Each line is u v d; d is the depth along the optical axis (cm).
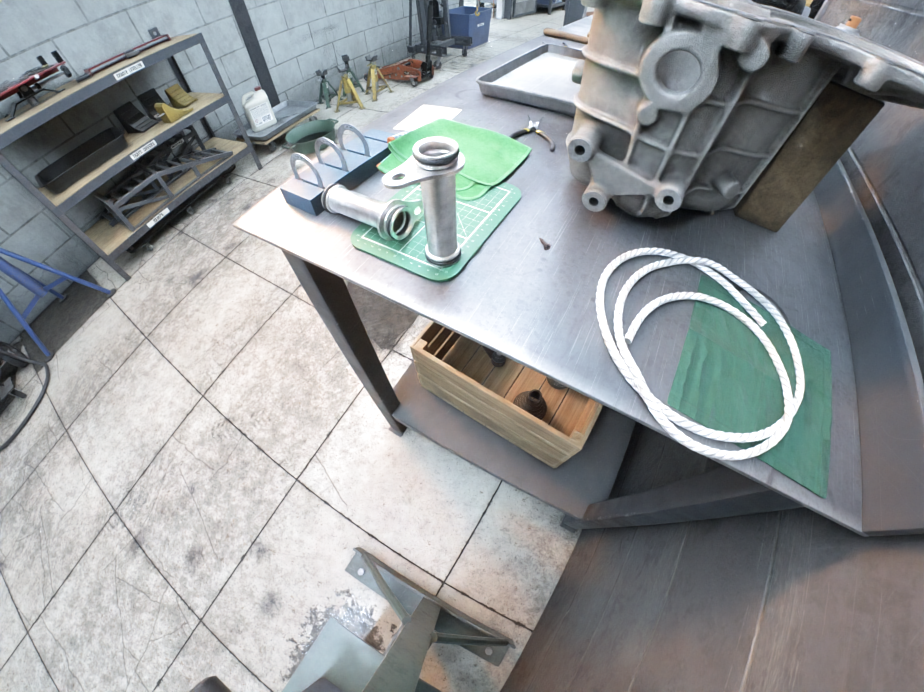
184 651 76.5
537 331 28.5
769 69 19.6
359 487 106.0
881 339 23.3
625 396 25.4
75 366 129.7
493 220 35.0
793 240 35.6
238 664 76.3
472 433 94.8
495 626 84.6
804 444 22.4
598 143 28.8
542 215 36.0
